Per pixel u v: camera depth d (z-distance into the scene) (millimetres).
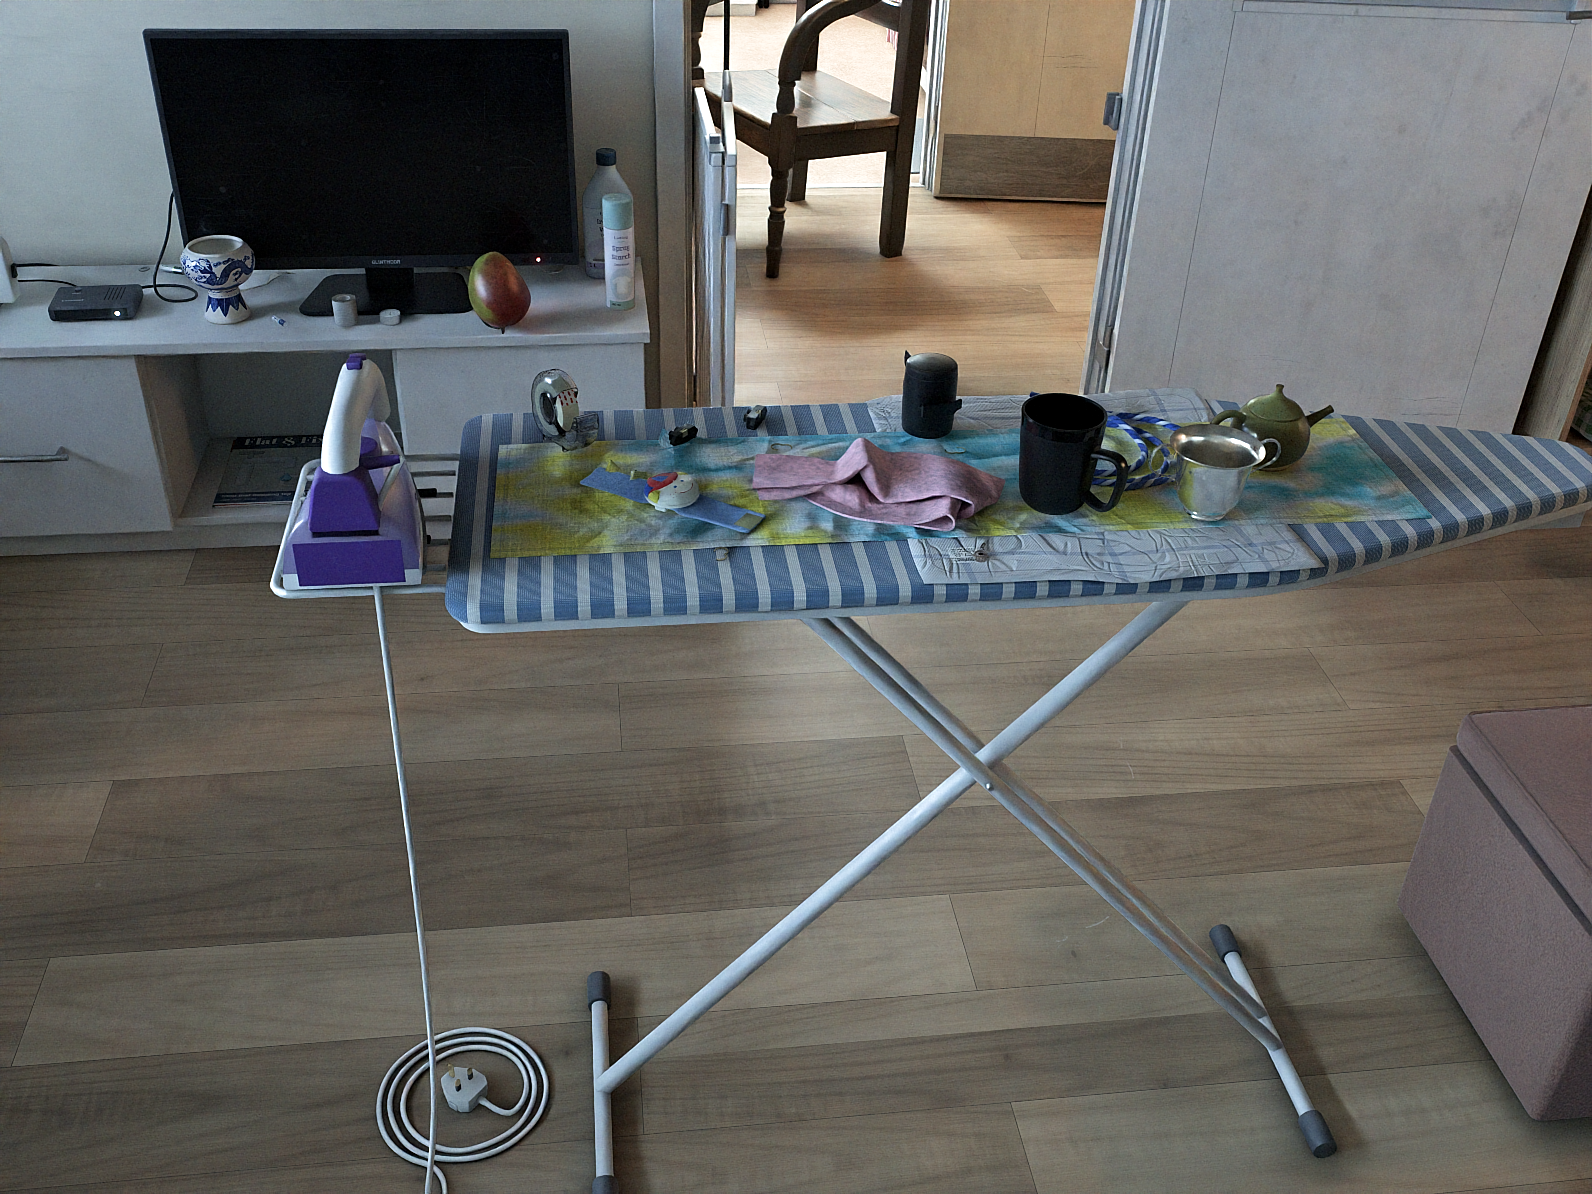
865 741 2646
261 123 2788
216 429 3295
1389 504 1557
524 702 2705
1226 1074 2080
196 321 2881
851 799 2520
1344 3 3015
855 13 4055
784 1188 1912
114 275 3048
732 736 2646
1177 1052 2109
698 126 3115
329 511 1332
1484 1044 2138
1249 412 1588
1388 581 3130
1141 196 3222
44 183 3002
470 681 2750
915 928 2285
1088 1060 2092
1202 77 3088
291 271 3095
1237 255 3291
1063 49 4689
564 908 2295
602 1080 1990
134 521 2998
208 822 2424
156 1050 2055
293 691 2709
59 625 2850
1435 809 2192
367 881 2328
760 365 3877
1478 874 2091
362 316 2924
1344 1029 2152
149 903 2276
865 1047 2098
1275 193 3217
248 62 2728
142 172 3014
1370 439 1677
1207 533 1499
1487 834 2065
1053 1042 2116
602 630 2895
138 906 2270
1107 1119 2013
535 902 2304
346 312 2867
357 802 2474
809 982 2191
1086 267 4502
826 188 5000
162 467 2965
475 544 1439
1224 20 3027
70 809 2438
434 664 2788
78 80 2907
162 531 3053
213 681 2725
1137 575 1432
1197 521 1515
